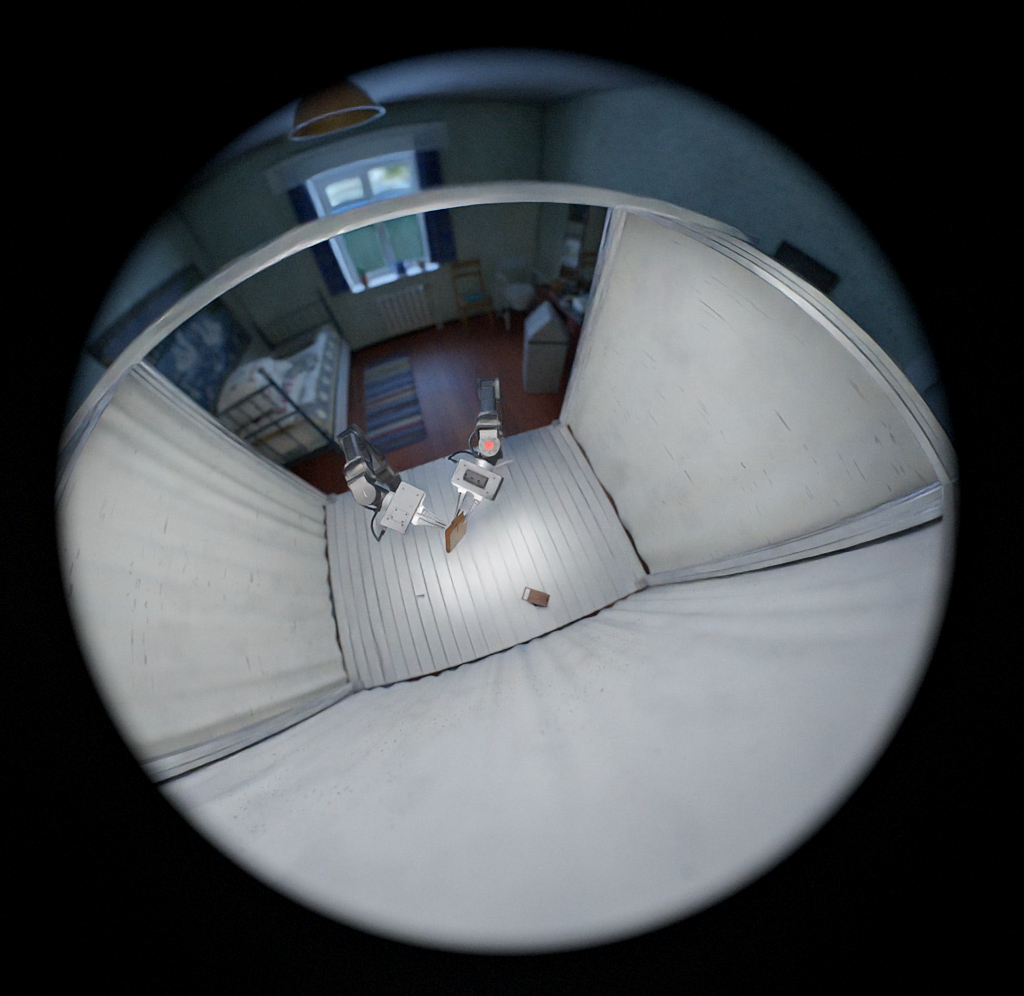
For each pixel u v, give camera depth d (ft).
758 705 0.459
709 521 1.970
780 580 1.069
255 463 2.285
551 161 4.475
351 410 7.923
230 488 1.886
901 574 0.334
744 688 0.568
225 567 1.595
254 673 1.457
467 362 8.766
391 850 0.343
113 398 0.640
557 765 0.633
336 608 3.038
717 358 1.377
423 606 3.090
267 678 1.567
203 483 1.539
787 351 0.898
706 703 0.612
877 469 0.586
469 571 3.282
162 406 1.112
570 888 0.190
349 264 6.451
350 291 7.032
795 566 1.095
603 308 2.269
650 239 1.339
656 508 2.680
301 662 2.071
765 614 0.886
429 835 0.396
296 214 3.768
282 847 0.261
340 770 0.824
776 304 0.824
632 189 3.310
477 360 8.805
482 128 3.477
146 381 0.893
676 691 0.777
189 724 0.691
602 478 3.719
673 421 2.048
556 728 0.898
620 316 2.102
